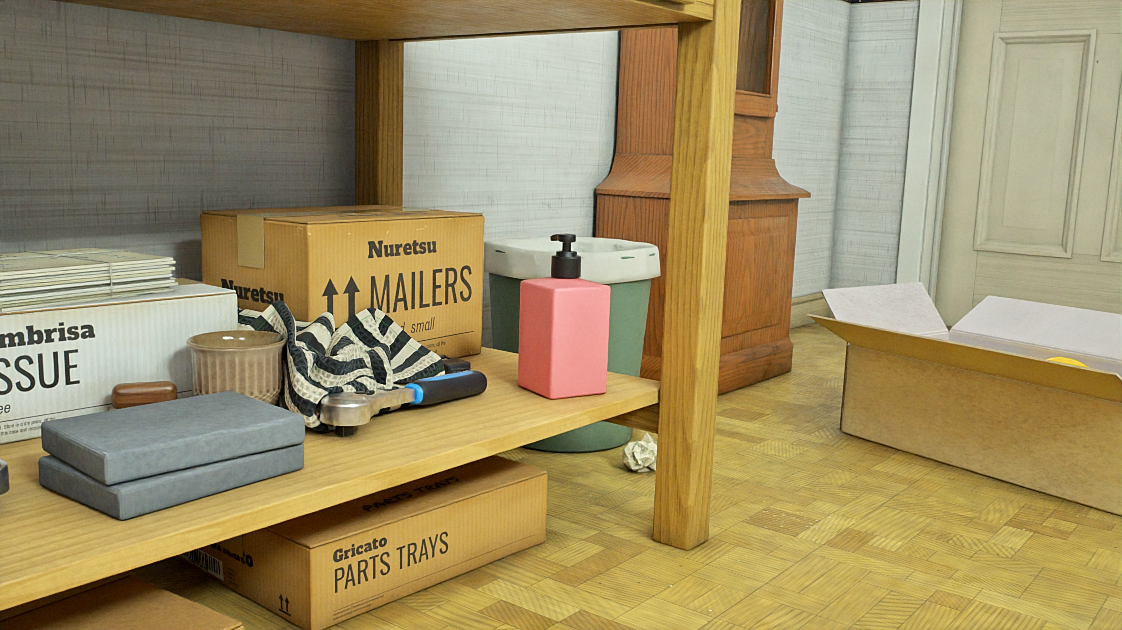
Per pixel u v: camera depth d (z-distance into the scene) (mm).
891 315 1840
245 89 1370
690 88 1137
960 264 2864
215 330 1052
